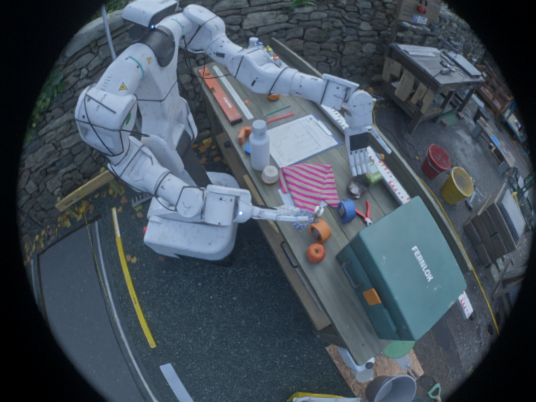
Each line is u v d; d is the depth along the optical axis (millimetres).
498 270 1464
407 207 633
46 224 1556
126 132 455
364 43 1980
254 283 1520
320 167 955
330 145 1024
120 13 892
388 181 895
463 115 2622
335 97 624
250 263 1583
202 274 1529
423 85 1718
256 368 1246
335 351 1293
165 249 1316
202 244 1243
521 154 2455
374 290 576
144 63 415
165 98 590
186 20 526
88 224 1684
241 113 1108
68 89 980
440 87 1595
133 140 615
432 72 1583
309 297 1301
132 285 1422
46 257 1462
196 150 2010
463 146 2268
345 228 852
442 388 1042
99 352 1171
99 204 1728
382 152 996
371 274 594
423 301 503
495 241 1356
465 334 1258
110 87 367
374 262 561
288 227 848
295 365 1263
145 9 323
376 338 663
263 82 651
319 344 1334
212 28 575
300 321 1409
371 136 1019
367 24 1757
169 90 602
